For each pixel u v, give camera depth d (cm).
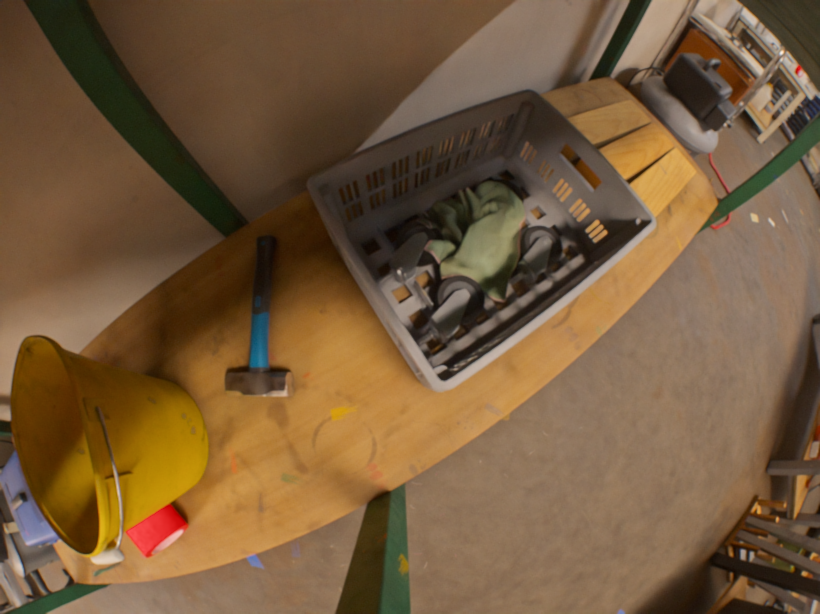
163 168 31.3
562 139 42.1
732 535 44.1
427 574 51.0
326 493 39.5
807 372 62.1
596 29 58.9
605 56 64.7
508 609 47.2
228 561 34.4
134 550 31.6
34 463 16.0
